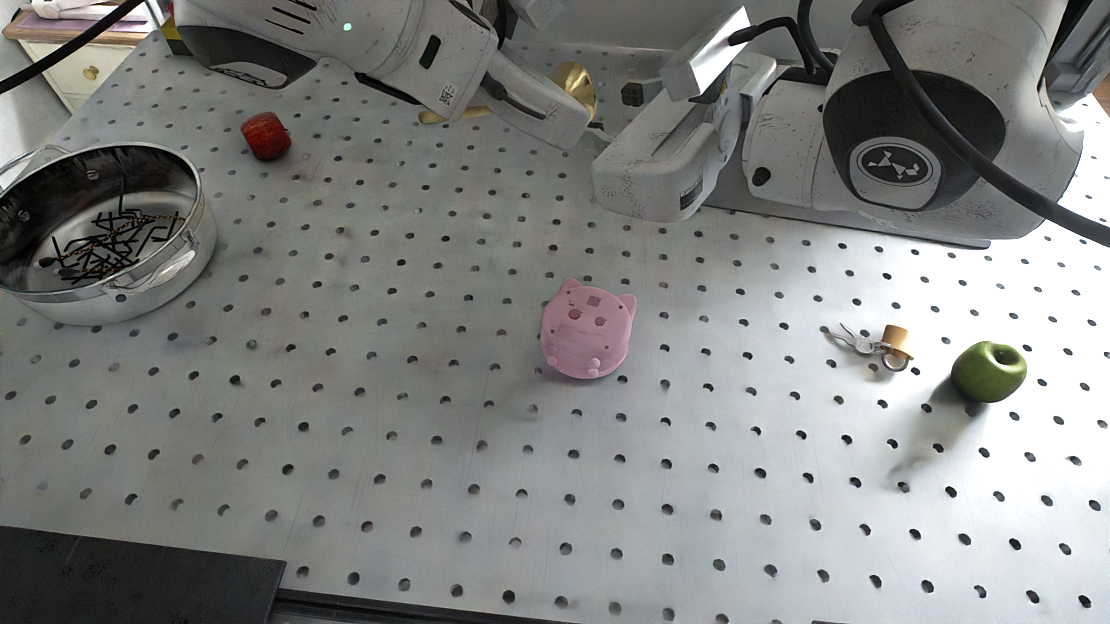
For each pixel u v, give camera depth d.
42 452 0.646
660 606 0.564
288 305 0.767
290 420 0.673
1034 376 0.717
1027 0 0.271
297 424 0.670
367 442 0.658
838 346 0.739
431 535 0.601
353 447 0.655
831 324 0.759
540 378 0.708
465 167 0.932
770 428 0.673
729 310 0.770
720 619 0.569
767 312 0.769
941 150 0.287
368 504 0.618
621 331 0.691
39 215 0.800
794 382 0.709
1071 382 0.712
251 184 0.899
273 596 0.542
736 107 0.462
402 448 0.655
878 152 0.309
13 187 0.763
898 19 0.287
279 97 1.039
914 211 0.344
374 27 0.380
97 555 0.559
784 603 0.567
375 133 0.973
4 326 0.743
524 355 0.727
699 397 0.696
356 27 0.375
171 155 0.809
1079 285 0.801
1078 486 0.636
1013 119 0.279
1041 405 0.694
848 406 0.691
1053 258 0.830
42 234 0.807
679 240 0.841
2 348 0.724
